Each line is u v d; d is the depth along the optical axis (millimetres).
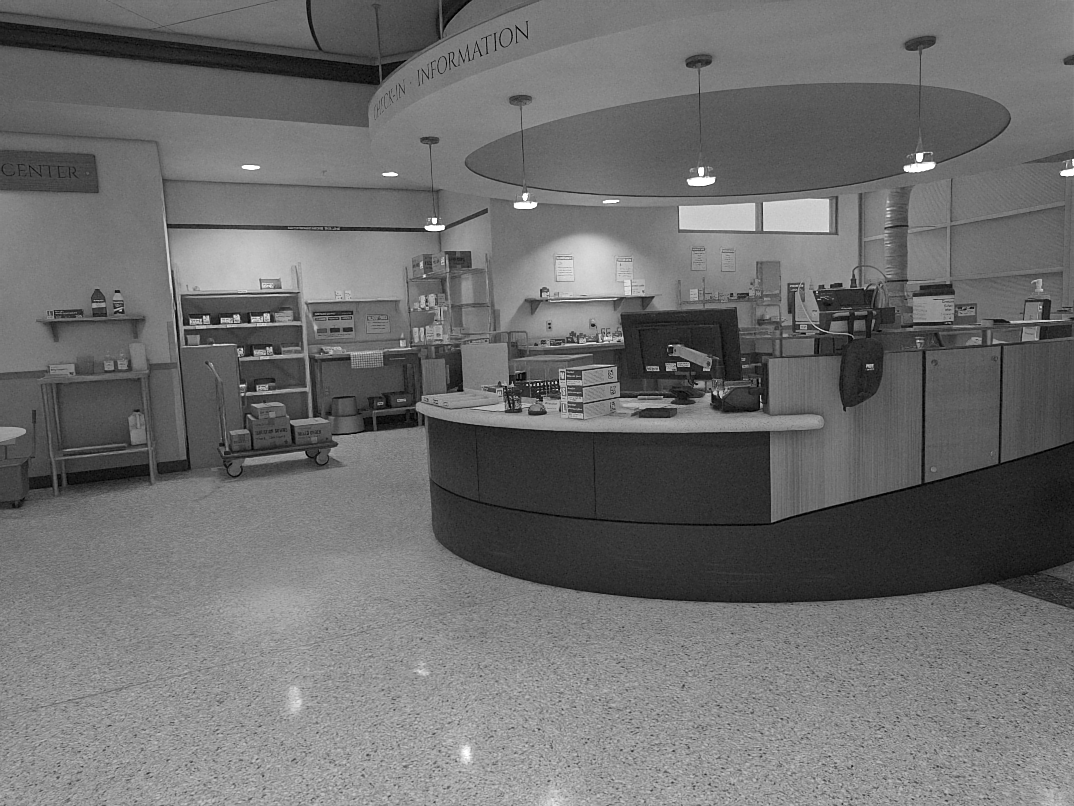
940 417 2763
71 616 2990
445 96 3666
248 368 7758
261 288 7383
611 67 3351
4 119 5087
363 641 2624
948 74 3683
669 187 6681
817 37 3095
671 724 2004
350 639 2646
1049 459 2965
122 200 5757
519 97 3701
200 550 3824
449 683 2289
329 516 4398
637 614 2751
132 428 5716
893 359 2709
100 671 2482
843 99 4088
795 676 2234
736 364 2932
